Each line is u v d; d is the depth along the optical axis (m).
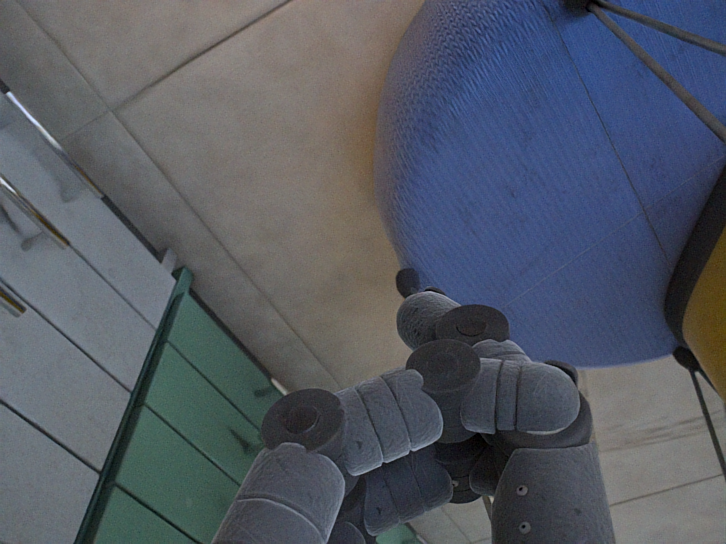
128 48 0.676
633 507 1.285
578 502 0.136
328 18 0.658
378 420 0.154
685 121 0.544
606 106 0.535
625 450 1.156
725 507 1.290
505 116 0.540
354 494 0.169
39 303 0.570
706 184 0.585
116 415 0.604
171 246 0.849
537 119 0.542
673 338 0.716
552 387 0.151
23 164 0.621
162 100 0.715
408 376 0.161
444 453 0.176
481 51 0.514
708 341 0.600
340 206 0.809
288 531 0.132
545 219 0.610
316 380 1.025
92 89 0.707
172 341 0.736
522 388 0.153
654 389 1.045
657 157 0.566
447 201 0.596
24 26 0.660
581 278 0.658
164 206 0.807
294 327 0.948
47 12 0.651
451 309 0.205
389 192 0.629
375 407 0.155
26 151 0.632
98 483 0.580
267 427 0.155
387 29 0.666
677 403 1.070
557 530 0.130
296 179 0.783
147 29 0.664
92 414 0.576
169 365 0.713
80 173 0.636
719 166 0.572
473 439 0.178
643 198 0.594
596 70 0.514
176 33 0.667
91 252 0.665
